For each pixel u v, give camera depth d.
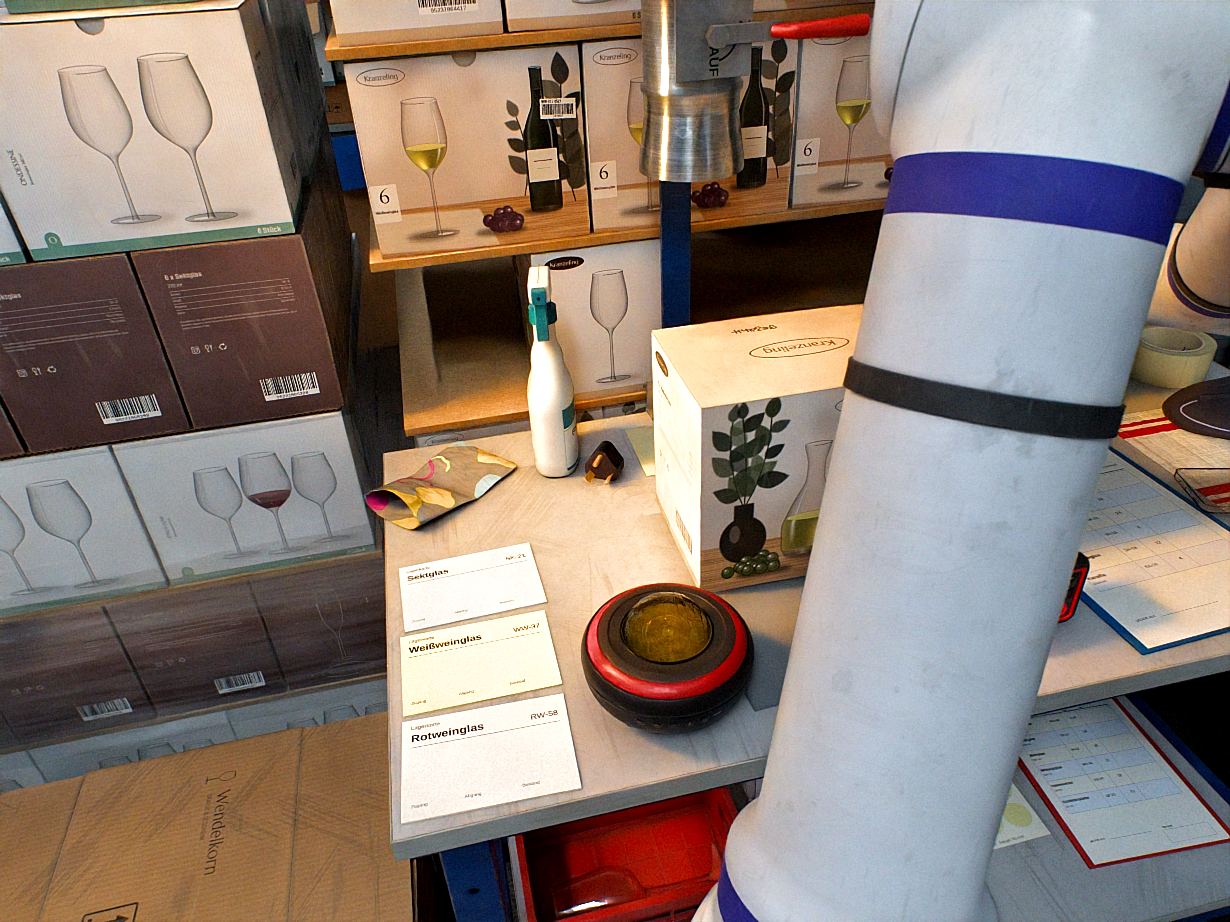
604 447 1.090
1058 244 0.376
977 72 0.383
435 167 1.031
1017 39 0.371
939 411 0.404
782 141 1.108
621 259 1.143
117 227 0.999
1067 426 0.395
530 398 1.063
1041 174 0.373
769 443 0.830
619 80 1.025
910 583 0.422
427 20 0.948
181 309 1.063
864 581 0.438
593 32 0.986
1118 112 0.363
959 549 0.411
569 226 1.106
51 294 1.020
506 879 1.274
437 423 1.210
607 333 1.196
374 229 1.177
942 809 0.442
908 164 0.419
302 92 1.298
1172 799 1.306
